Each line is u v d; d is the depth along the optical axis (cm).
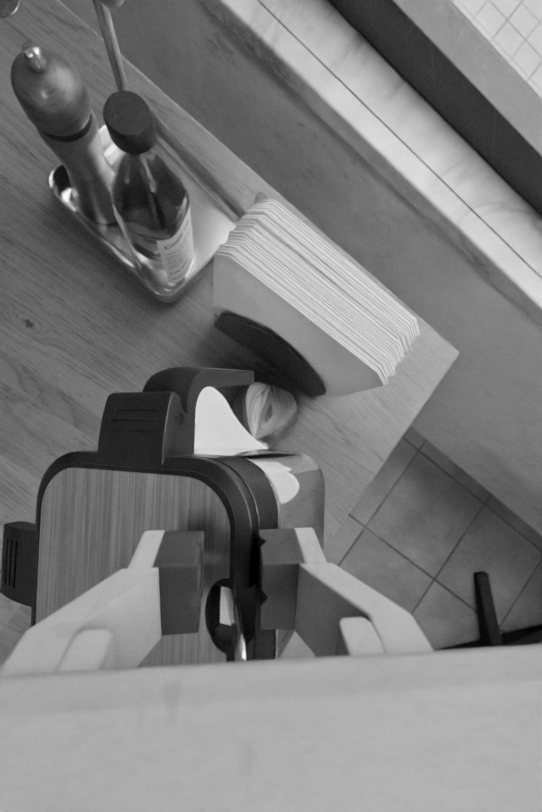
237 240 25.9
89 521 11.0
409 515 127.7
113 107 20.9
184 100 62.2
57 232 38.9
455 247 52.2
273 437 36.7
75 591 11.1
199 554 8.1
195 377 12.2
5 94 38.0
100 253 39.6
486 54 41.6
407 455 127.5
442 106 45.1
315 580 7.4
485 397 80.9
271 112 52.8
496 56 41.8
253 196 42.5
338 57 43.8
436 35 40.5
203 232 41.1
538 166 44.0
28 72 24.3
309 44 43.2
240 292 29.7
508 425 84.7
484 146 45.9
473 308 60.2
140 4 51.5
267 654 10.6
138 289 40.3
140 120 21.2
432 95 44.8
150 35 55.1
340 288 26.6
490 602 128.6
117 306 40.0
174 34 52.1
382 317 27.1
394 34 42.1
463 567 131.5
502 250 47.8
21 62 24.4
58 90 25.0
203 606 9.5
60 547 11.4
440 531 129.8
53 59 24.7
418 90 45.3
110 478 10.8
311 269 26.3
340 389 36.2
